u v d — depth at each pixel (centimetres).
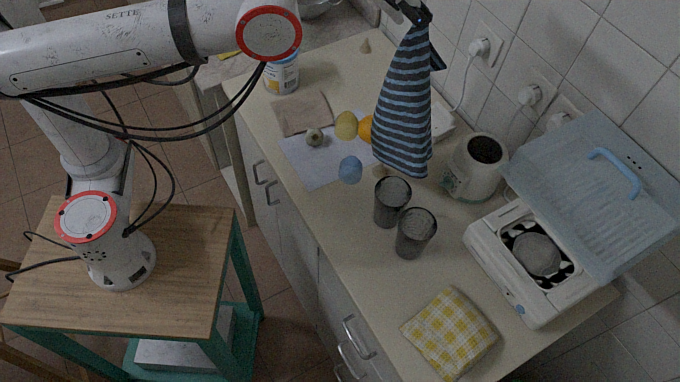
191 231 111.0
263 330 183.8
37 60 53.8
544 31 94.3
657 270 93.6
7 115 236.2
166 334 97.8
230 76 135.3
